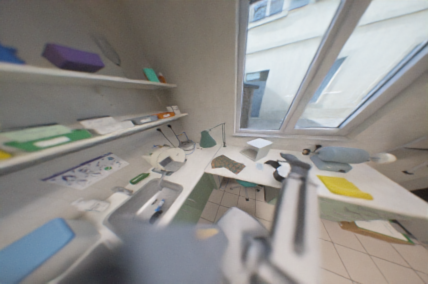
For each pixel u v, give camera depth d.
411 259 0.737
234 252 0.314
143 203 0.754
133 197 0.682
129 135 0.697
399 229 0.769
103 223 0.530
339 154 0.618
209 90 0.794
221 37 0.545
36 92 0.401
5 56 0.267
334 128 0.773
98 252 0.052
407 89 0.512
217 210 1.190
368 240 0.847
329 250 0.815
